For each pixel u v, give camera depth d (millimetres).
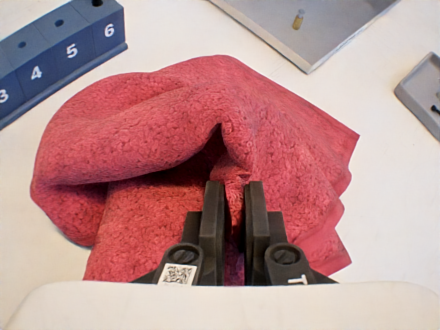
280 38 281
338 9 316
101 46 251
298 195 163
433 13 381
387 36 331
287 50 280
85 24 226
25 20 278
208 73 251
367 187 241
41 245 193
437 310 61
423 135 273
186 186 180
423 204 240
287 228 159
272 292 72
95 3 236
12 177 209
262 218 119
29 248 190
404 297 66
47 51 214
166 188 172
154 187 170
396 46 325
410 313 62
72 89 248
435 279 212
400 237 225
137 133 146
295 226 159
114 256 150
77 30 223
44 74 227
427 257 220
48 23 224
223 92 139
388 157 256
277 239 122
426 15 373
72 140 152
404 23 351
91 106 190
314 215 162
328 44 287
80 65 249
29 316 64
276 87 265
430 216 236
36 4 290
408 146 264
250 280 119
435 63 317
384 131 268
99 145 147
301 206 162
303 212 162
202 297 71
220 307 68
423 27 356
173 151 146
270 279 96
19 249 189
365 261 214
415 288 68
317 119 255
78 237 178
